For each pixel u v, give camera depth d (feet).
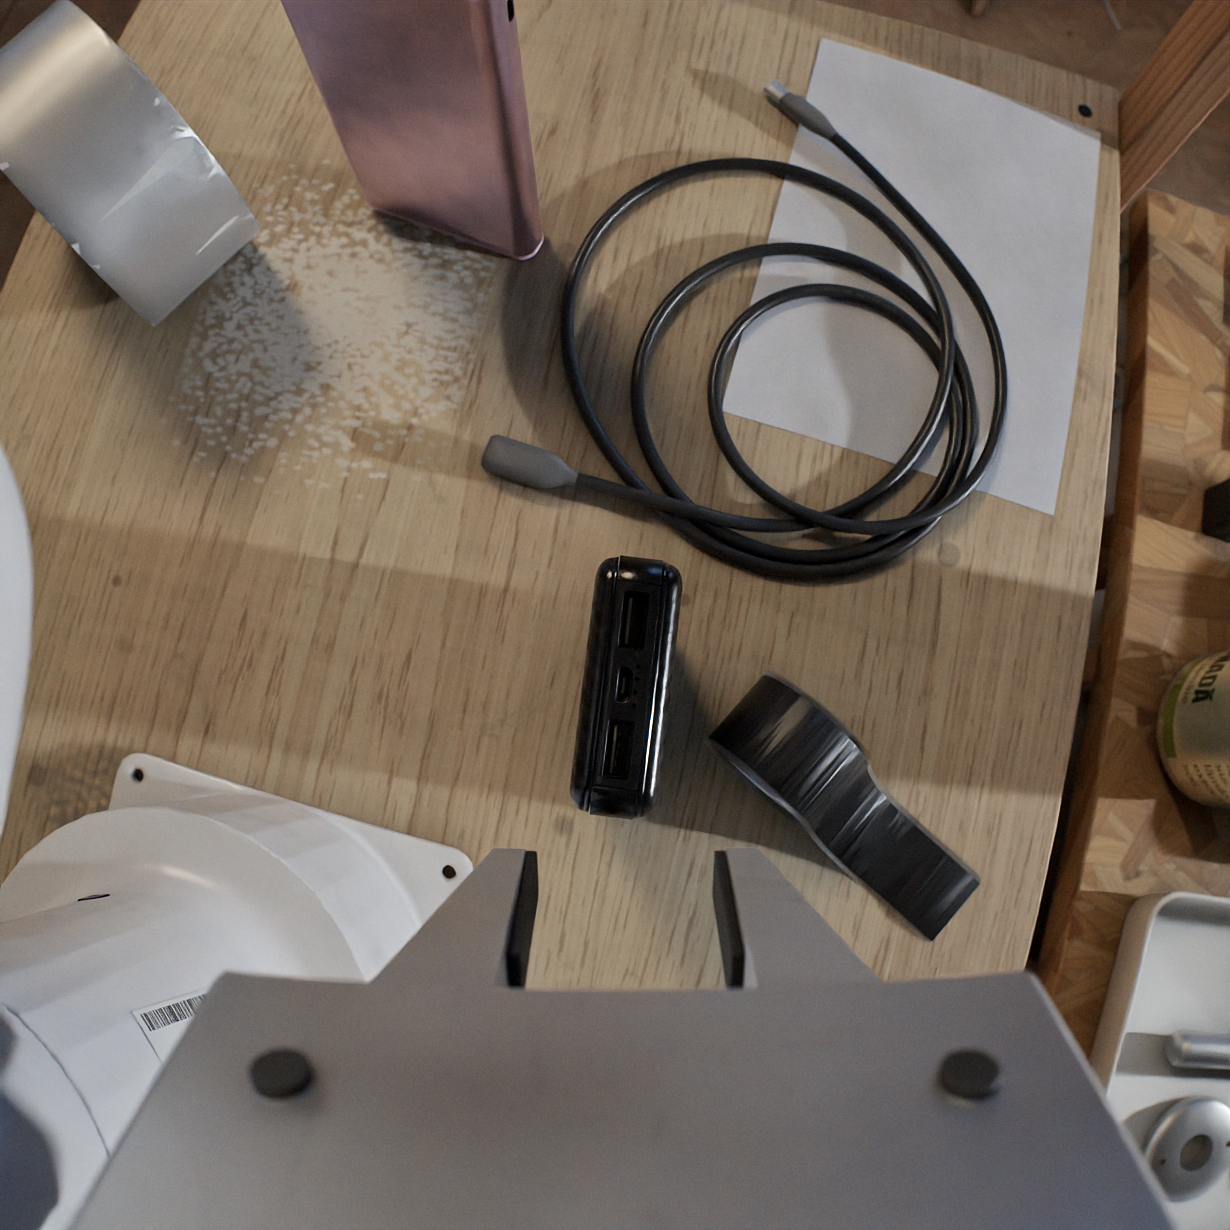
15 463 1.071
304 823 0.912
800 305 1.088
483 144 0.867
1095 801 1.194
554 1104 0.255
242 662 1.033
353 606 1.041
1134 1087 1.123
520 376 1.078
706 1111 0.251
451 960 0.422
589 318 1.088
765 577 1.042
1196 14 0.907
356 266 1.102
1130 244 1.379
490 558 1.047
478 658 1.031
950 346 1.045
